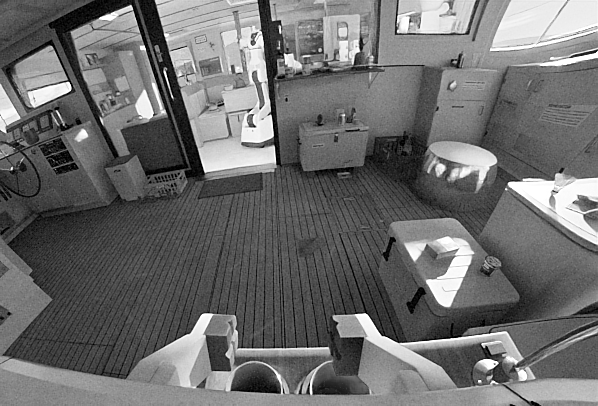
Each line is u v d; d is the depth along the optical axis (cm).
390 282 115.5
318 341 110.1
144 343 125.9
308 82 209.3
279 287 138.8
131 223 231.3
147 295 153.0
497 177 183.6
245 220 197.3
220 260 165.8
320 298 127.9
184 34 474.7
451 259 87.2
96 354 125.0
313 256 152.5
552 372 42.2
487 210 153.5
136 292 156.9
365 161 243.8
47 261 210.3
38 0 135.9
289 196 214.0
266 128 310.1
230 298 139.3
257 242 173.2
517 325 53.4
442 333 86.2
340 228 168.7
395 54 180.9
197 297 144.2
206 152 358.8
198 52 523.9
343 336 7.6
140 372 6.4
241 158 310.0
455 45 164.4
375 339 7.2
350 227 167.6
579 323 48.4
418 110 208.3
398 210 172.0
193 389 5.0
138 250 193.5
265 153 308.9
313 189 216.2
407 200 179.5
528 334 50.3
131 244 202.4
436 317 77.9
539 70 141.3
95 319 144.9
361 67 178.4
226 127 380.9
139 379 6.2
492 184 137.8
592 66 118.0
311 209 192.5
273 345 112.9
